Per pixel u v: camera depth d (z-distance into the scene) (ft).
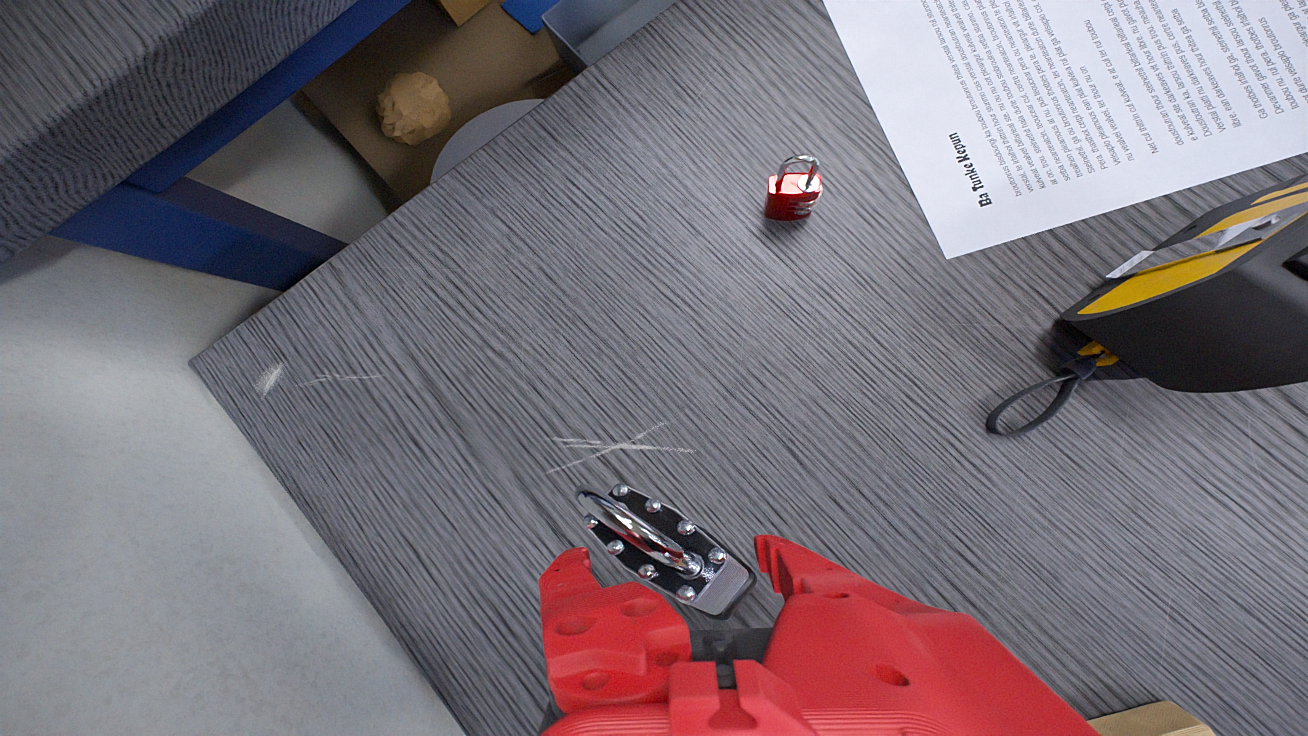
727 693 0.191
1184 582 0.699
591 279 0.850
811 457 0.778
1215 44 0.743
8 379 0.746
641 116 0.860
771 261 0.810
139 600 0.660
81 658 0.586
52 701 0.549
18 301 0.848
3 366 0.754
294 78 0.824
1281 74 0.729
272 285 1.172
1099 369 0.731
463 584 0.842
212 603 0.717
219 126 0.824
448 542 0.852
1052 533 0.724
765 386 0.796
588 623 0.253
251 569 0.792
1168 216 0.734
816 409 0.783
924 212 0.780
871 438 0.768
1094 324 0.646
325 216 2.233
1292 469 0.692
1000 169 0.769
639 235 0.844
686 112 0.849
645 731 0.178
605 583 0.809
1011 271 0.757
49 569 0.621
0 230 0.690
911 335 0.771
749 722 0.176
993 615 0.727
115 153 0.680
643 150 0.855
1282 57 0.731
